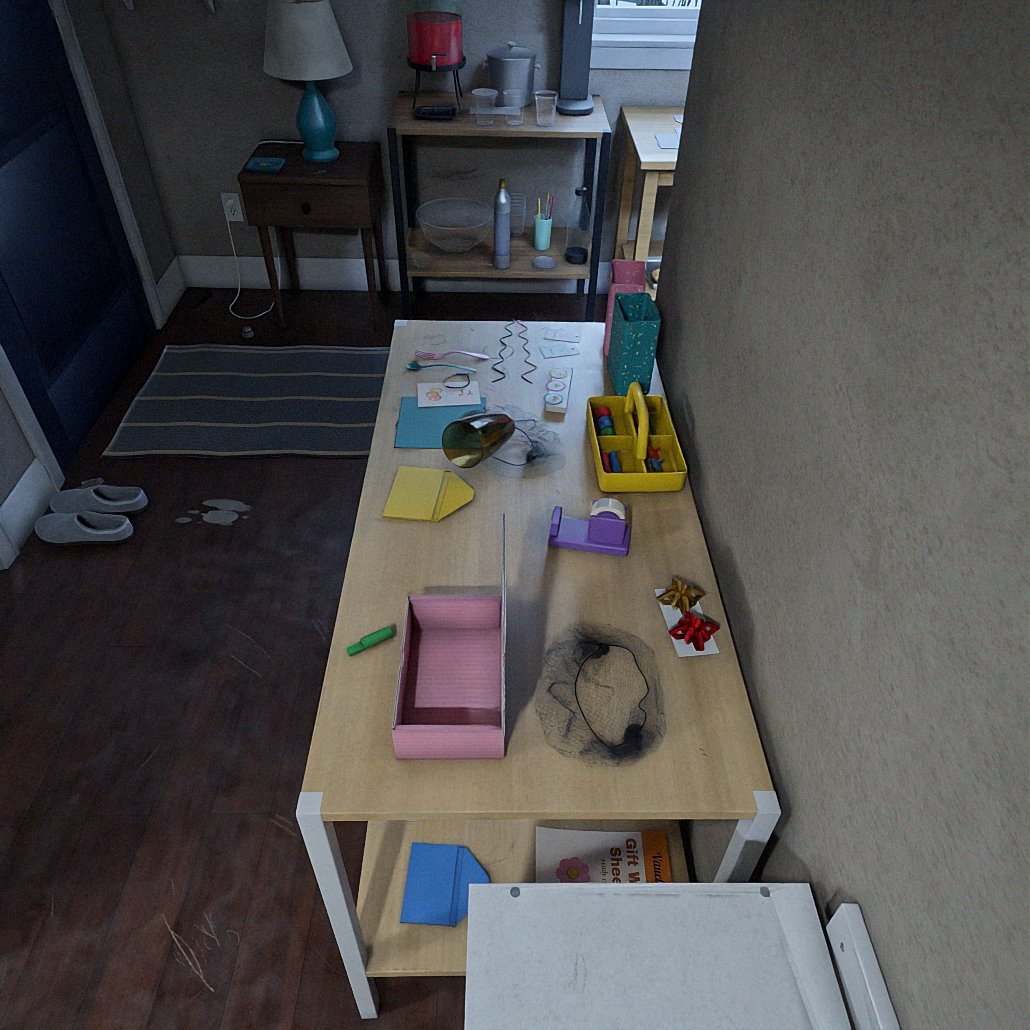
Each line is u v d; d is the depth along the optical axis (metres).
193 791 1.764
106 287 2.823
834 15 0.878
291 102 3.028
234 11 2.835
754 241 1.134
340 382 2.970
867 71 0.797
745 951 0.826
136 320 3.045
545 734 1.041
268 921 1.569
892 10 0.750
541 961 0.814
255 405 2.848
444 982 1.495
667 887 0.871
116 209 2.894
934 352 0.667
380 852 1.449
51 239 2.485
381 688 1.089
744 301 1.176
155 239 3.214
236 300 3.427
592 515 1.254
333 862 1.040
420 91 2.987
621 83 3.000
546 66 2.959
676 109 3.021
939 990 0.663
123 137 2.953
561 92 2.865
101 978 1.494
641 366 1.584
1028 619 0.550
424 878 1.412
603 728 1.050
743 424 1.175
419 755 1.003
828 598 0.873
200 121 3.070
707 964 0.816
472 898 0.858
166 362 3.038
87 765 1.807
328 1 2.656
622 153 3.166
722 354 1.287
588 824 1.495
